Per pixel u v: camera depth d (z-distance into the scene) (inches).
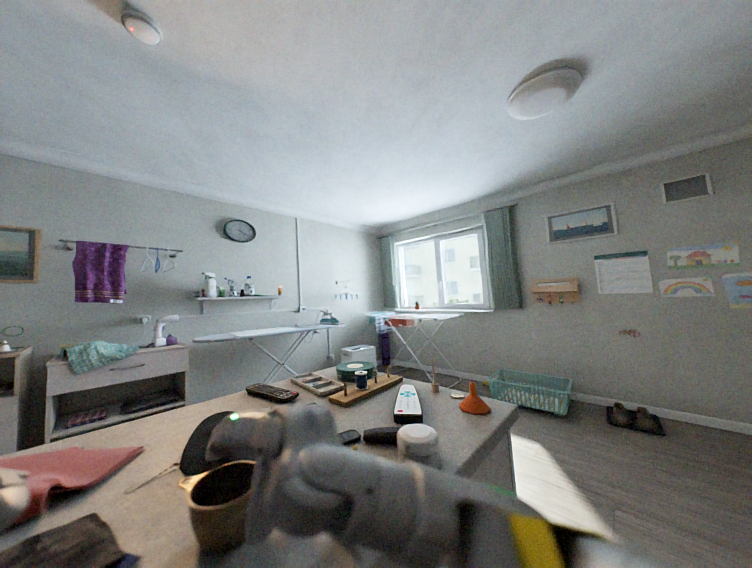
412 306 139.10
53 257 64.16
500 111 56.23
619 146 71.61
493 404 23.39
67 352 54.71
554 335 92.19
